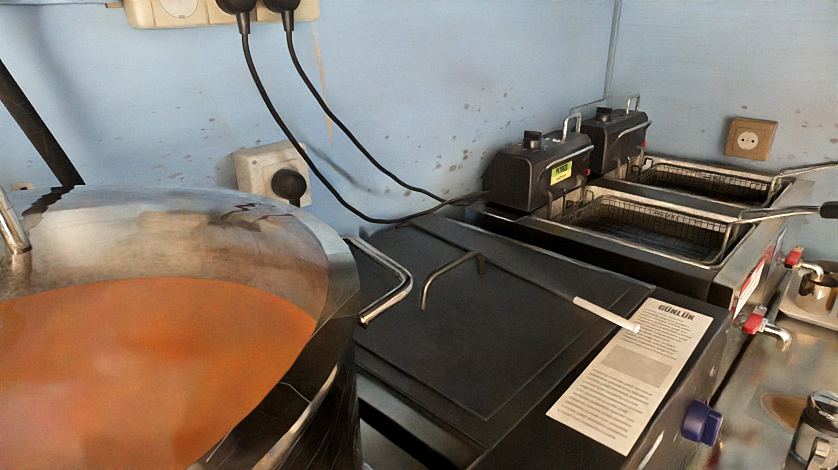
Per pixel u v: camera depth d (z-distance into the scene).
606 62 1.288
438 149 0.908
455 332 0.546
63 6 0.471
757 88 1.119
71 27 0.480
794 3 1.034
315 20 0.663
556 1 1.054
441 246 0.735
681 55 1.199
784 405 0.785
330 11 0.676
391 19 0.754
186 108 0.575
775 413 0.770
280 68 0.646
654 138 1.297
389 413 0.458
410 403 0.469
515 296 0.610
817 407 0.656
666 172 1.185
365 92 0.755
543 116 1.137
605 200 1.010
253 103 0.632
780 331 0.767
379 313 0.301
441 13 0.824
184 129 0.580
